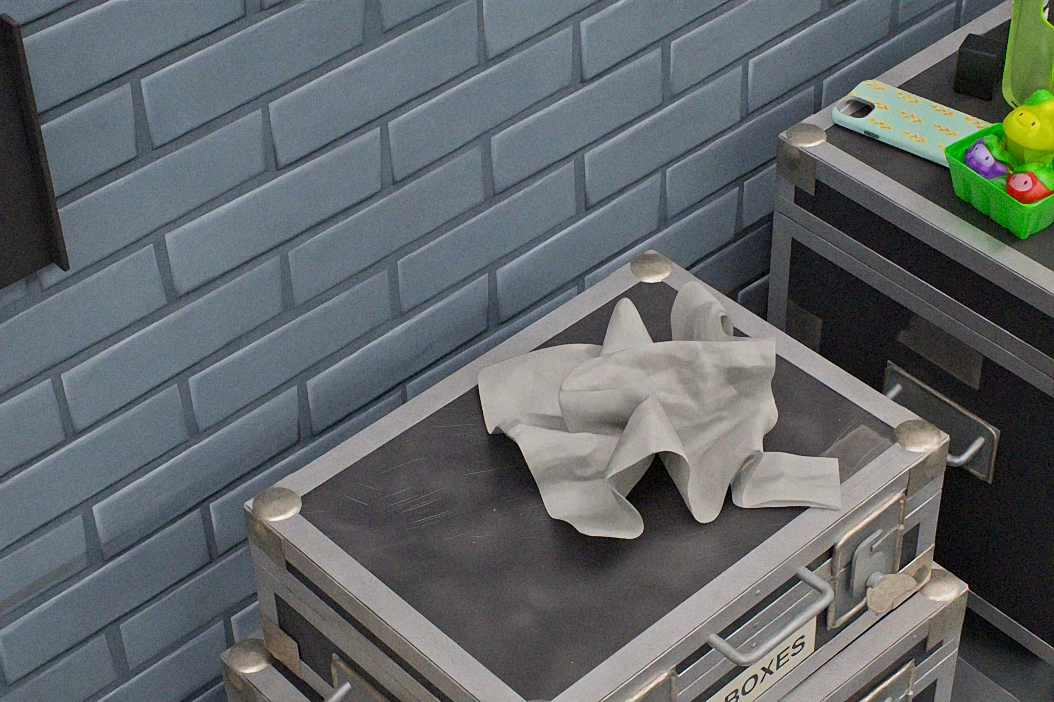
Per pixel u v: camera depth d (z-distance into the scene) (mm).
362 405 2019
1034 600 2180
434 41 1844
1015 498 2128
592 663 1628
